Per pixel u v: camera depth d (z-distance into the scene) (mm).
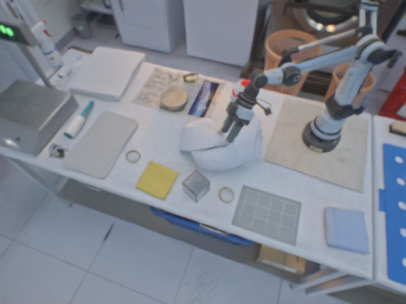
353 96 895
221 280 1616
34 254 1709
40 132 1099
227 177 1064
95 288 1596
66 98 1176
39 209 1882
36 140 1091
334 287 1202
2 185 1991
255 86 771
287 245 914
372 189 1054
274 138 1159
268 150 1124
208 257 1691
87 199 1687
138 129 1208
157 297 1567
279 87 2155
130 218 1615
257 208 986
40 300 1562
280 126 1197
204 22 2438
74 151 1124
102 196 1698
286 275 1430
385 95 2498
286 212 977
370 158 1110
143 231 1788
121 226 1809
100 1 2859
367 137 1173
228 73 2690
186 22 2502
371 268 871
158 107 1282
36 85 1224
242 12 2241
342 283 1134
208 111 1265
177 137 1180
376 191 1028
